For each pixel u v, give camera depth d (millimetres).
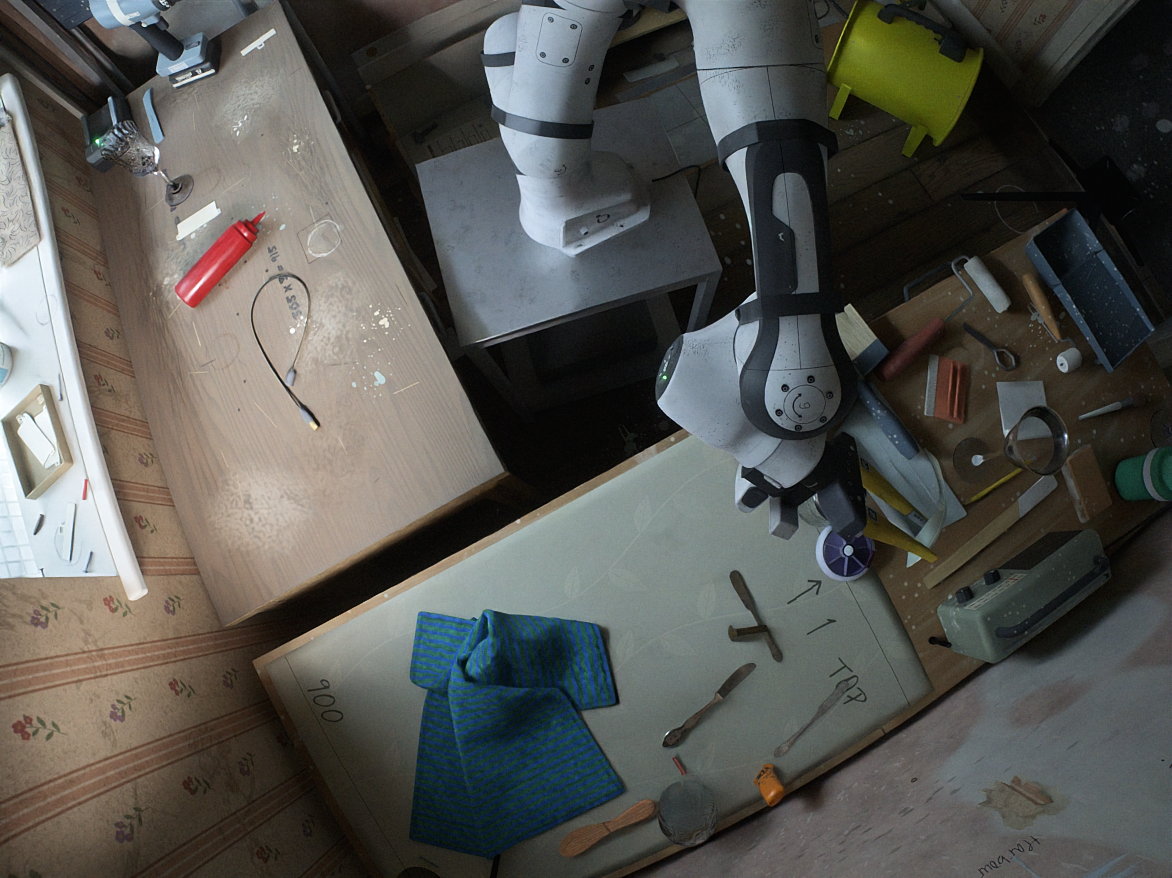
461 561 964
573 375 1666
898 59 1542
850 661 905
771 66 453
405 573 1596
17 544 804
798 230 478
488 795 893
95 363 947
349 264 1050
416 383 1010
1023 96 1854
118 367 1016
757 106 467
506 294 1098
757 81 461
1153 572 775
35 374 847
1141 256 1772
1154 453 809
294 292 1049
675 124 1921
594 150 1132
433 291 1886
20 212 890
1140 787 465
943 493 703
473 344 1093
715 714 907
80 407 830
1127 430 924
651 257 1093
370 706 937
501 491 1181
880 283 1811
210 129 1125
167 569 911
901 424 923
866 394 933
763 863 747
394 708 935
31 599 608
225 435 1018
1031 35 1682
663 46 1980
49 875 477
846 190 1862
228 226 1081
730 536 946
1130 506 904
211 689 861
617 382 1674
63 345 850
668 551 948
